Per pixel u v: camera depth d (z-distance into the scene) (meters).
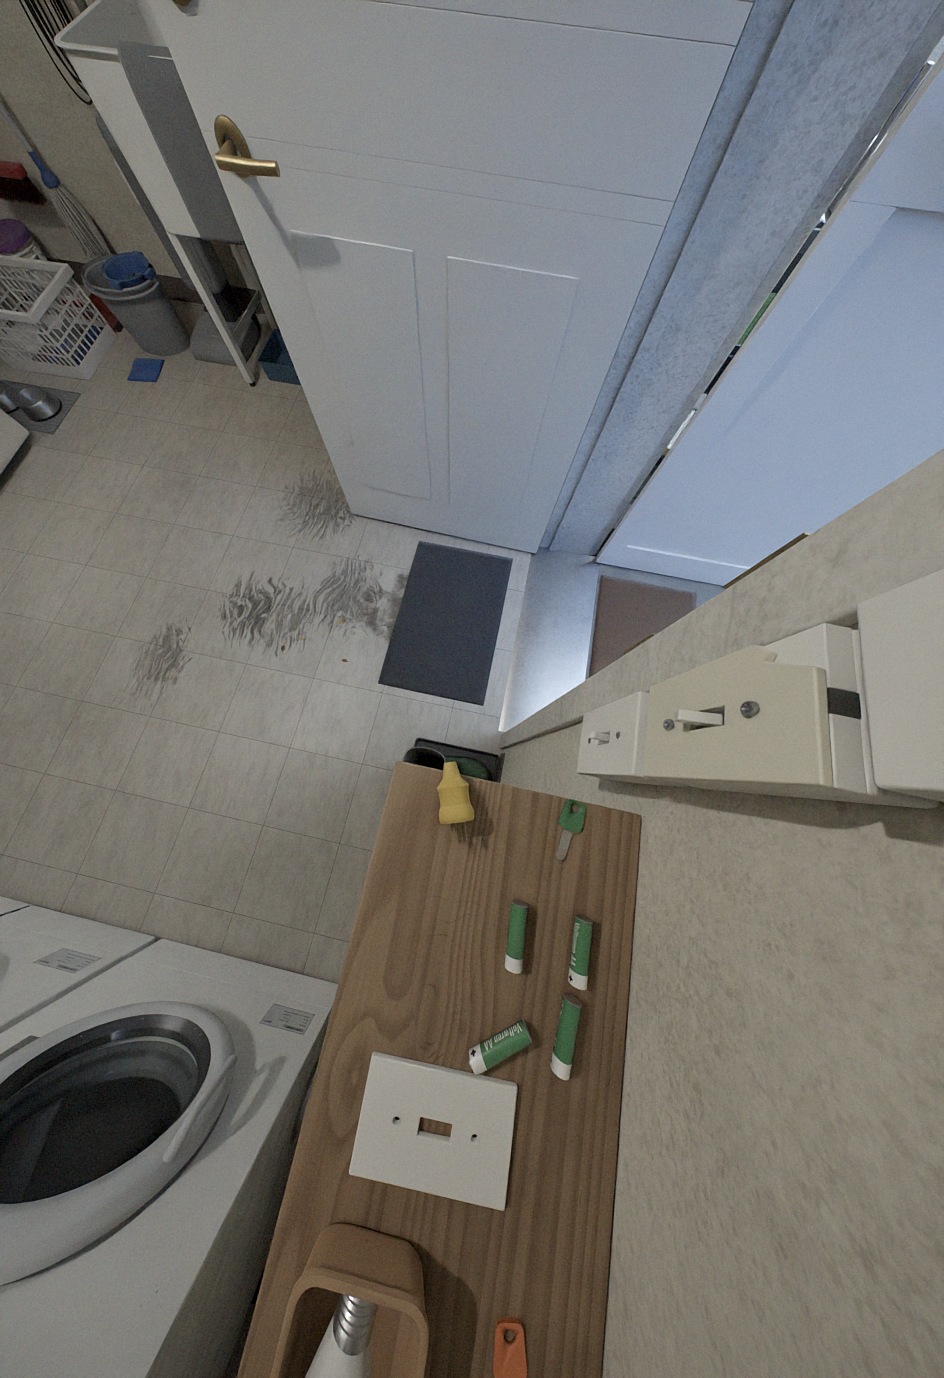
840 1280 0.119
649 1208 0.203
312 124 0.572
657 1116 0.211
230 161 0.596
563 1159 0.235
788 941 0.159
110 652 1.365
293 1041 0.829
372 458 1.201
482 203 0.607
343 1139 0.237
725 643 0.222
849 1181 0.122
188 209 1.138
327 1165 0.233
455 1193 0.226
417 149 0.570
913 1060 0.113
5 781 1.233
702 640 0.246
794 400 0.795
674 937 0.229
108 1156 0.759
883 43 0.438
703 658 0.240
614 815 0.294
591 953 0.267
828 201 0.559
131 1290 0.432
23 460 1.615
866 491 0.958
